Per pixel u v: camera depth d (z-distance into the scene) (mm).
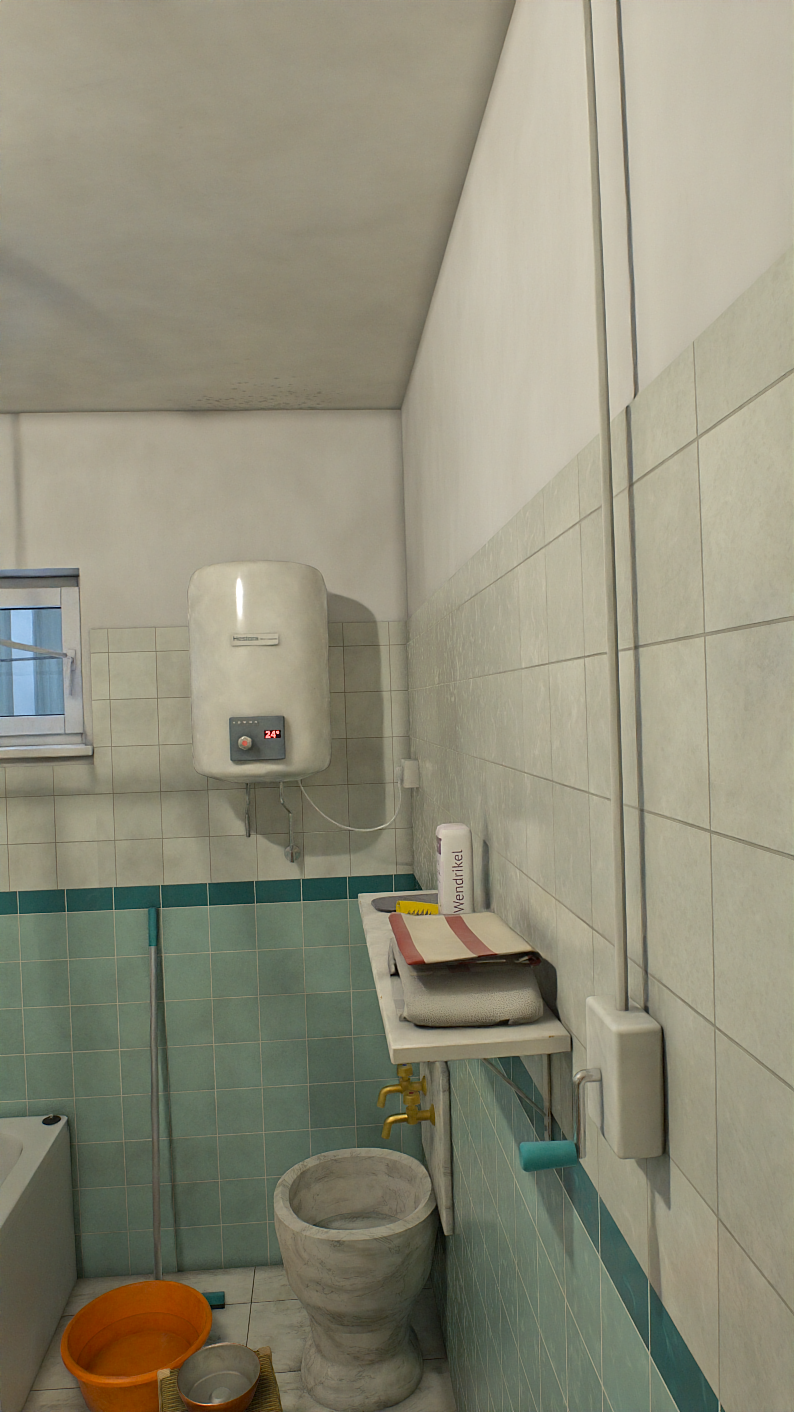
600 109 859
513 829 1339
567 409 1013
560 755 1065
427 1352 2395
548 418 1096
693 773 685
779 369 537
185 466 2790
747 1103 608
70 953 2753
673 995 736
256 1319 2550
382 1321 2198
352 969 2827
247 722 2358
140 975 2771
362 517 2837
